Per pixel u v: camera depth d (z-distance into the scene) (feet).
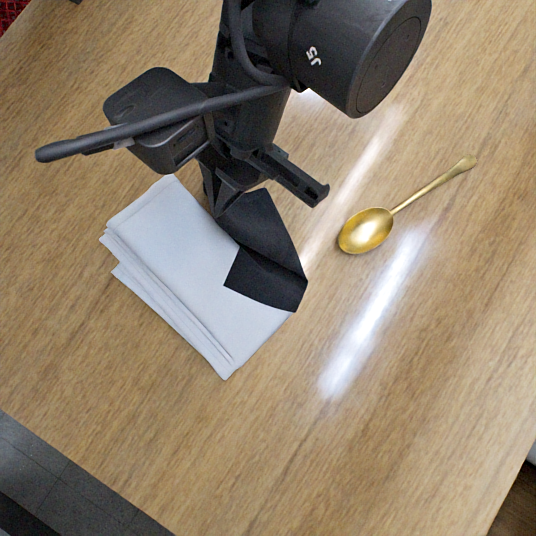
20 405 1.349
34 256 1.425
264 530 1.290
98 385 1.358
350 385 1.358
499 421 1.339
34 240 1.434
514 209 1.448
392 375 1.363
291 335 1.383
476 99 1.513
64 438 1.333
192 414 1.344
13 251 1.428
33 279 1.413
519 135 1.491
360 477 1.314
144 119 0.505
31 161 1.478
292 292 1.333
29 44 1.550
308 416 1.343
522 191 1.459
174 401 1.351
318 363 1.369
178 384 1.359
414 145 1.485
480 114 1.504
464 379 1.360
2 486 3.667
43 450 3.713
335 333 1.384
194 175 1.469
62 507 3.640
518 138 1.489
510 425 1.337
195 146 0.617
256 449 1.328
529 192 1.458
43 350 1.376
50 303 1.400
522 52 1.542
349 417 1.343
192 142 0.602
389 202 1.452
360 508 1.300
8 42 1.552
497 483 1.310
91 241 1.433
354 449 1.327
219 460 1.323
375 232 1.420
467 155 1.462
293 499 1.304
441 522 1.293
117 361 1.370
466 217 1.444
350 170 1.471
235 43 0.502
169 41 1.551
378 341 1.380
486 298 1.401
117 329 1.386
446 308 1.396
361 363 1.369
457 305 1.397
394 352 1.374
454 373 1.363
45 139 1.491
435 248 1.427
